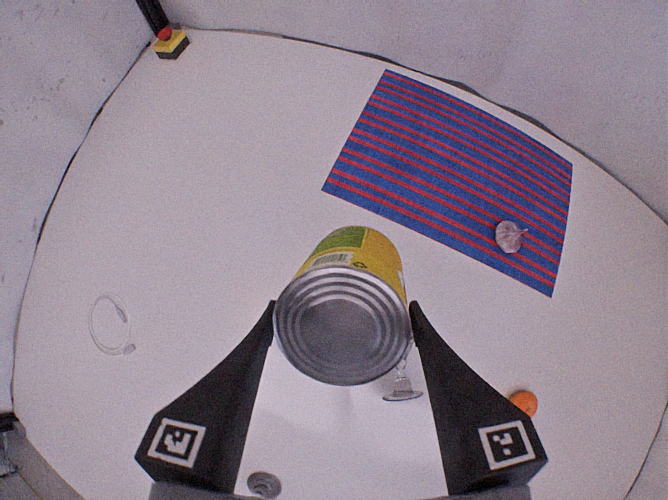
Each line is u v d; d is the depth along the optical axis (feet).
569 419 1.489
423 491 1.447
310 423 1.564
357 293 0.529
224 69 2.063
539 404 1.533
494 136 1.900
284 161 1.877
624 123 1.373
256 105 1.974
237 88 2.014
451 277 1.718
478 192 1.814
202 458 0.265
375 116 1.930
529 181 1.830
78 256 1.779
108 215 1.836
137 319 1.688
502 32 1.375
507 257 1.728
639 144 1.410
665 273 1.665
